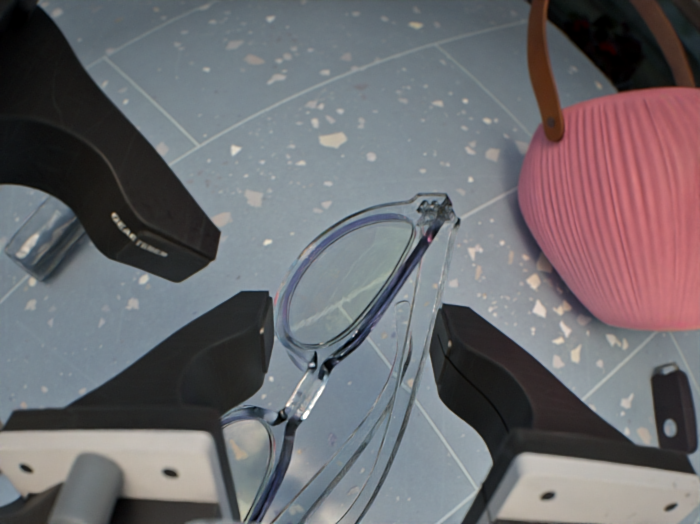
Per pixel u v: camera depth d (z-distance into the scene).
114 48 0.229
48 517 0.070
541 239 0.242
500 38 0.249
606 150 0.155
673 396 0.270
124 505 0.074
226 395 0.112
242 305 0.110
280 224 0.263
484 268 0.276
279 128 0.253
